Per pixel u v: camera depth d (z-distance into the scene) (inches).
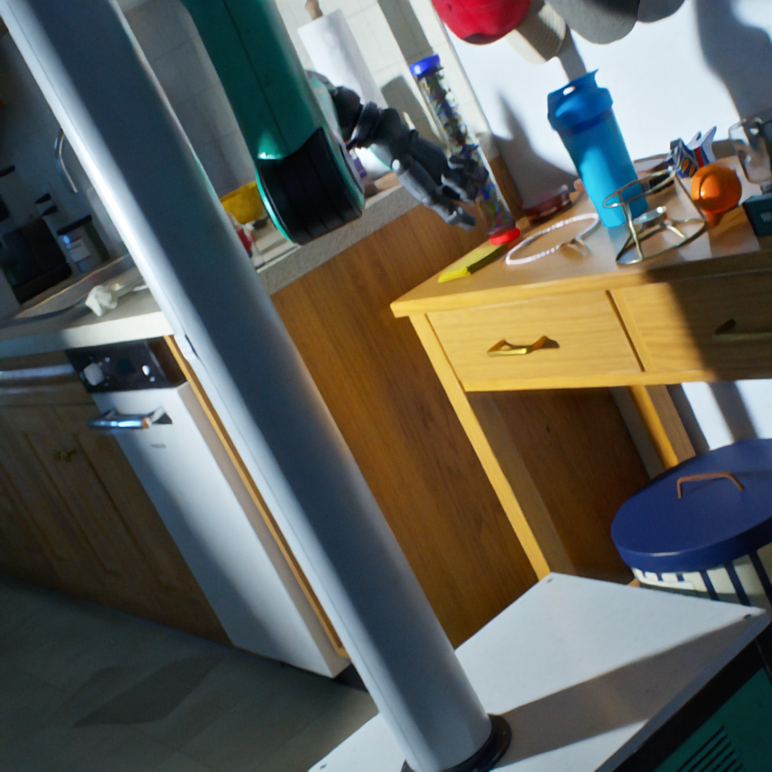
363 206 58.94
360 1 96.10
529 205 84.93
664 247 65.76
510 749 68.54
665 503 84.04
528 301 73.39
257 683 120.46
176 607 126.74
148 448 107.63
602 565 97.52
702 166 69.61
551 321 72.75
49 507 143.30
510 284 73.54
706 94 77.02
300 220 57.95
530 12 82.03
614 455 98.29
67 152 150.08
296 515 64.43
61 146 126.09
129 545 127.81
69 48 58.31
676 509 82.56
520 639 78.65
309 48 90.76
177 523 111.97
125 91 59.19
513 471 85.24
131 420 100.29
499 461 84.70
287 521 64.90
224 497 100.37
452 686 67.62
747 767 68.66
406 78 96.71
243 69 58.72
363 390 87.43
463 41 82.96
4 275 137.94
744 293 60.75
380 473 87.98
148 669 135.65
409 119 98.99
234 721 115.58
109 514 127.46
